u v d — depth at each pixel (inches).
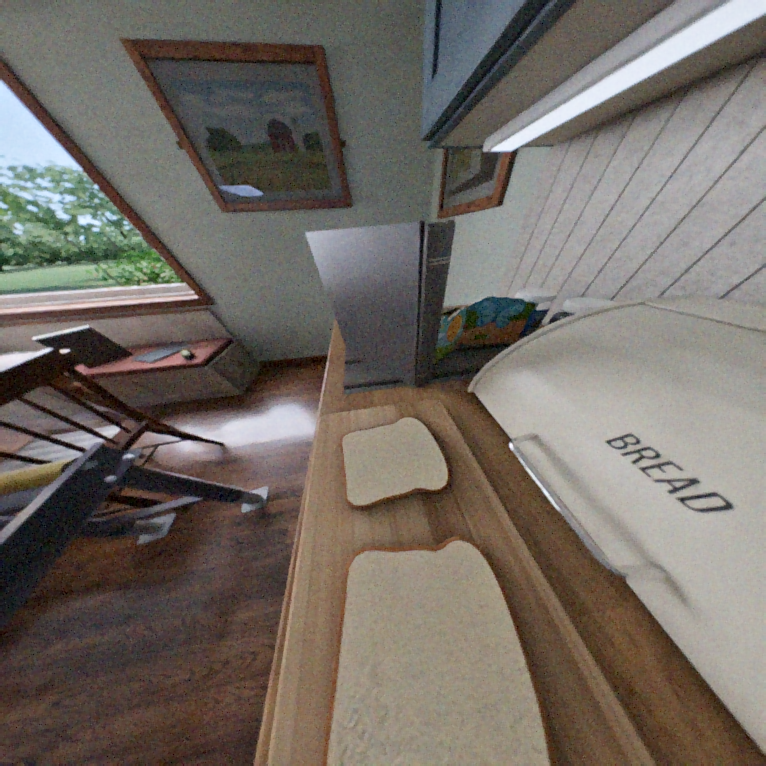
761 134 8.80
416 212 44.67
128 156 32.98
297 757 3.88
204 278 48.60
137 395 55.30
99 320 51.87
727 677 4.18
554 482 7.75
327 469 8.70
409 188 41.33
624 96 10.98
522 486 8.32
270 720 4.48
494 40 7.57
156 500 31.38
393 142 36.10
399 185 40.74
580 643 4.80
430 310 9.13
